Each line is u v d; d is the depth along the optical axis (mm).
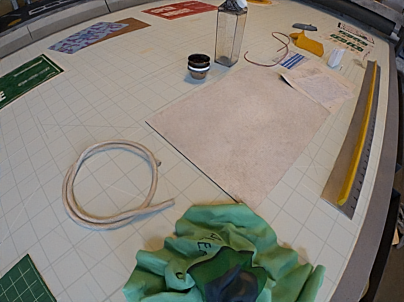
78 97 532
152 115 485
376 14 1115
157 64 641
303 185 375
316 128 471
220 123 468
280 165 399
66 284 253
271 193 364
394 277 929
